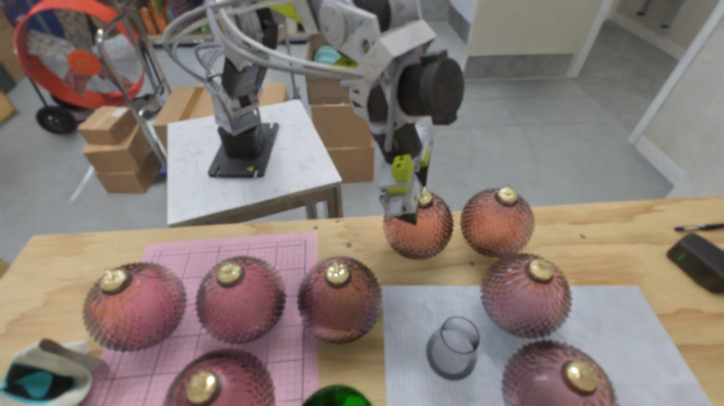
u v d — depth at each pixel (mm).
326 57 1748
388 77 363
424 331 508
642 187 2062
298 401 440
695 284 568
